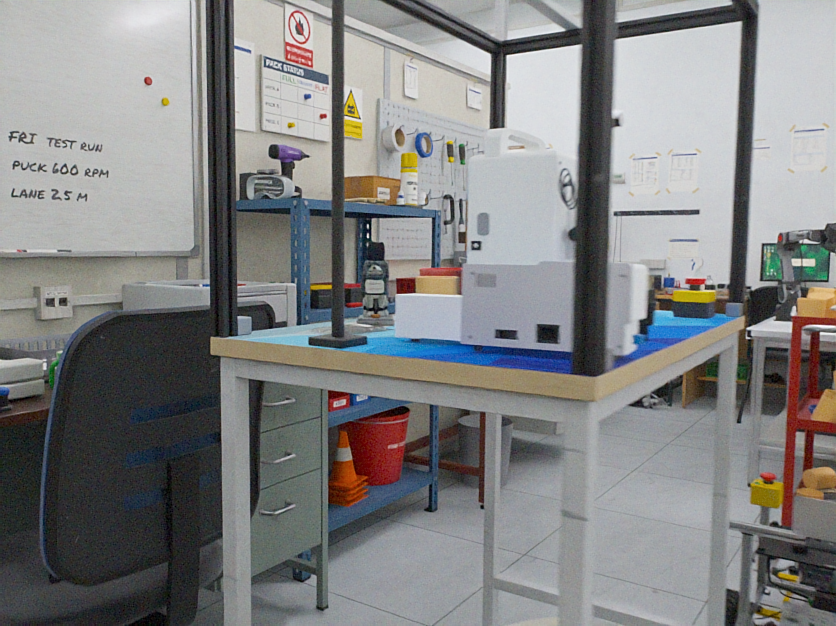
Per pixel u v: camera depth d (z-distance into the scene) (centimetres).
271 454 195.3
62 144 200.8
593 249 79.2
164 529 129.2
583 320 80.9
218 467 139.3
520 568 246.6
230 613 115.6
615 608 174.8
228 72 109.0
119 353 115.8
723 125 528.2
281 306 217.0
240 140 254.8
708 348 133.0
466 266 96.2
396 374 94.2
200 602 221.1
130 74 216.7
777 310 363.6
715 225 535.8
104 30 209.1
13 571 140.4
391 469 284.7
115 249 215.9
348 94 299.5
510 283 93.7
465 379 88.8
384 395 96.7
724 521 159.2
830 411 233.7
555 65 594.8
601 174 78.1
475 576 240.3
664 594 228.9
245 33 253.9
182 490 130.1
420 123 341.5
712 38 528.4
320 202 232.0
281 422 197.7
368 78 311.0
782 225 511.6
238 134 253.9
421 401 93.6
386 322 129.5
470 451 327.1
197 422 132.4
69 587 134.1
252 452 149.7
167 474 128.6
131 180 219.0
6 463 188.2
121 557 123.2
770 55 508.5
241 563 115.0
